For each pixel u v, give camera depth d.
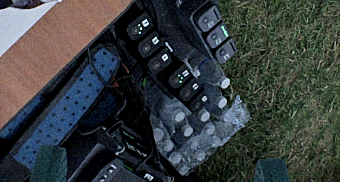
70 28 0.739
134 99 1.252
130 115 1.284
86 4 0.737
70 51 0.753
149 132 1.236
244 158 2.281
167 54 1.260
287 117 2.343
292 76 2.247
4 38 0.692
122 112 1.284
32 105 0.999
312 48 2.214
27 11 0.694
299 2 2.084
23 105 0.748
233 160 2.271
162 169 1.178
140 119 1.129
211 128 1.799
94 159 1.057
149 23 1.198
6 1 0.572
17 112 0.748
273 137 2.349
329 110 2.460
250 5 1.946
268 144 2.351
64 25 0.732
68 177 1.047
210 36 1.303
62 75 0.998
